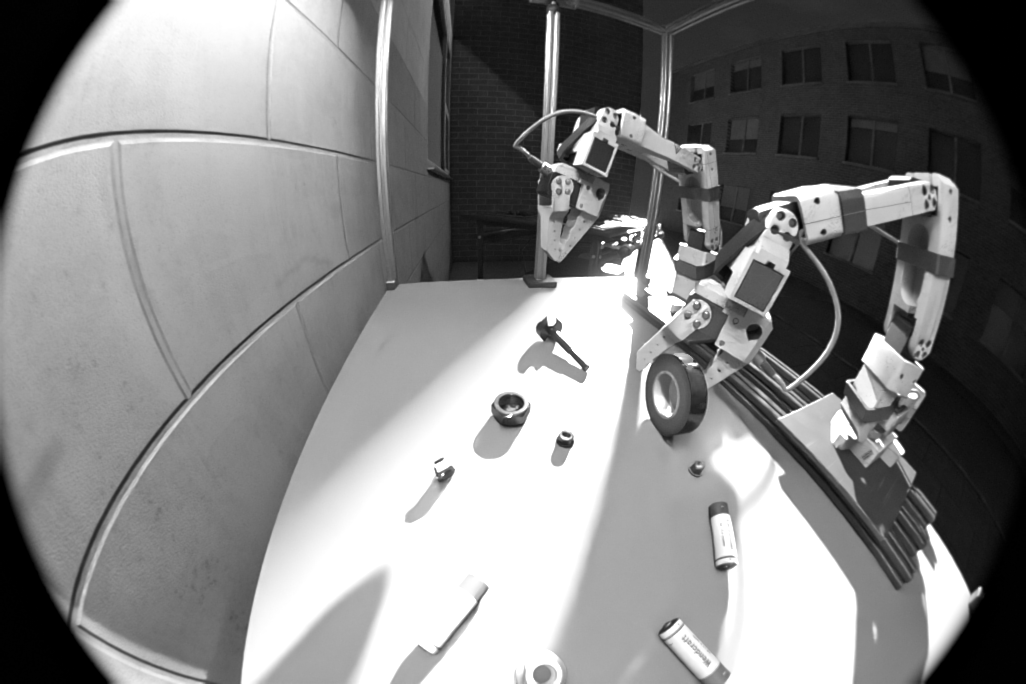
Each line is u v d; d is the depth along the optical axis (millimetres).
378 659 85
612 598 122
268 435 238
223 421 174
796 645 63
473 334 391
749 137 6548
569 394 287
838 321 121
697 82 7842
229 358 191
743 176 7180
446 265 2728
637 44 2363
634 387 298
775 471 186
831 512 134
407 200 968
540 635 106
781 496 163
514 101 2705
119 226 65
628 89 2711
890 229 2873
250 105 161
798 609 83
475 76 2484
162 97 61
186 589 76
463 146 2913
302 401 317
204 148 125
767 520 148
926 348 82
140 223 83
